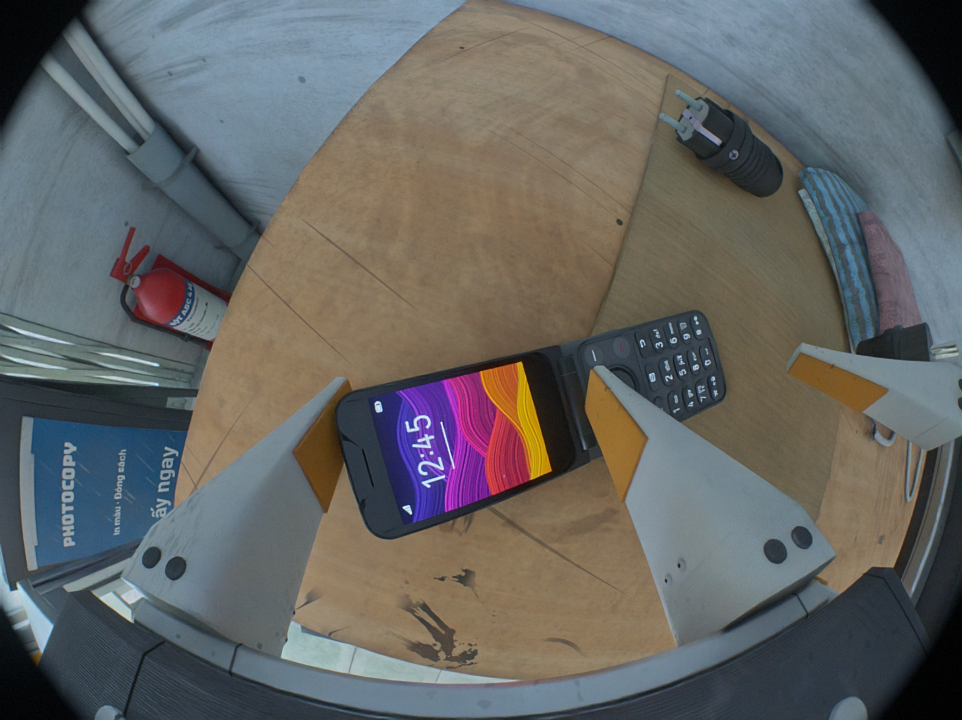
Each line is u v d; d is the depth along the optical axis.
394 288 0.117
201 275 0.746
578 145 0.138
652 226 0.130
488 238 0.124
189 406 0.821
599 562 0.110
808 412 0.129
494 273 0.122
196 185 0.503
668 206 0.134
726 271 0.133
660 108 0.153
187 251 0.653
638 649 0.104
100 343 0.430
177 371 0.747
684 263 0.129
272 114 0.355
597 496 0.114
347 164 0.123
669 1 0.118
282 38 0.215
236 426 0.102
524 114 0.138
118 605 0.268
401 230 0.120
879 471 0.142
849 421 0.140
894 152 0.089
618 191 0.136
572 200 0.131
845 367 0.060
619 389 0.080
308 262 0.115
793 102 0.136
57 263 0.259
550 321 0.121
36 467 0.171
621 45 0.167
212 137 0.411
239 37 0.200
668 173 0.138
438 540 0.105
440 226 0.122
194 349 0.810
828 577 0.121
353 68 0.269
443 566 0.104
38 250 0.201
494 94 0.138
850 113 0.101
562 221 0.129
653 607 0.108
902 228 0.139
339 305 0.114
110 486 0.334
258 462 0.055
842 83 0.085
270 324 0.110
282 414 0.106
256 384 0.106
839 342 0.143
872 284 0.120
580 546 0.110
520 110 0.138
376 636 0.096
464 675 0.790
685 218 0.134
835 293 0.150
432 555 0.104
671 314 0.124
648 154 0.143
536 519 0.110
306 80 0.288
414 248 0.120
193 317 0.609
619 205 0.134
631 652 0.104
